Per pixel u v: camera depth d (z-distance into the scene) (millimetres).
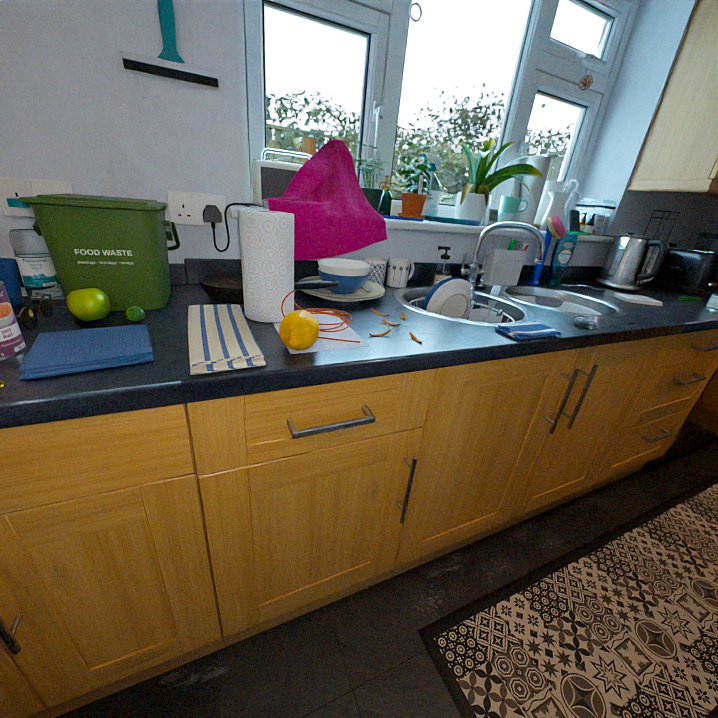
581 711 871
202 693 842
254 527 716
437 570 1190
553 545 1323
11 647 538
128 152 820
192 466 585
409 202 1275
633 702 896
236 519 679
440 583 1149
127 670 736
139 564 633
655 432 1500
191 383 502
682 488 1684
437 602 1092
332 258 1044
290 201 1003
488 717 846
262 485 670
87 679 698
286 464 672
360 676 902
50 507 512
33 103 722
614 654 996
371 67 1169
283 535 765
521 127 1492
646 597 1161
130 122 799
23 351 533
